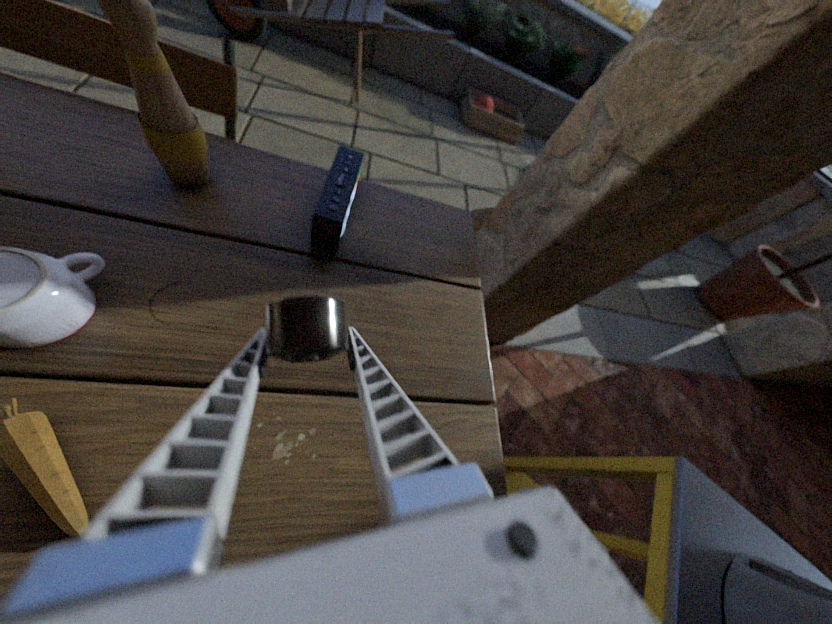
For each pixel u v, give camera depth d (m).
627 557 1.193
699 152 0.547
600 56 2.578
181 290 0.366
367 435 0.103
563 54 2.432
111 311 0.331
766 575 0.457
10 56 1.259
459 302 0.515
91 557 0.054
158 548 0.056
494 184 2.135
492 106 2.346
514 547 0.056
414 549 0.054
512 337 1.397
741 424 1.852
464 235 0.602
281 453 0.325
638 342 1.871
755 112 0.490
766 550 0.507
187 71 0.471
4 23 0.412
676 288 2.371
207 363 0.340
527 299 1.056
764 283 2.033
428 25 2.252
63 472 0.251
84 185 0.384
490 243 1.078
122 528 0.063
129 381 0.317
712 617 0.418
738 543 0.493
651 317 2.059
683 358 1.962
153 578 0.053
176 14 1.767
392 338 0.438
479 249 1.155
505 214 1.022
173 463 0.082
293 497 0.311
